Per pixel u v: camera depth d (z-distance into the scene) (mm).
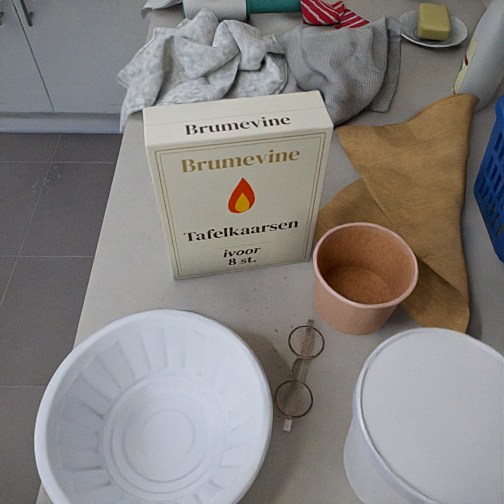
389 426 311
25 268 1635
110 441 421
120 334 421
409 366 335
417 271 454
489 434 308
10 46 1660
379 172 616
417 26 833
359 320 464
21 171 1903
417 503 293
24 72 1740
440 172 612
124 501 378
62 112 1958
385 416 315
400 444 304
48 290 1585
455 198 573
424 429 310
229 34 716
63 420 387
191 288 525
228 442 414
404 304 513
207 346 432
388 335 495
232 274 537
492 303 518
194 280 532
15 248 1683
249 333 495
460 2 895
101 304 513
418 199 585
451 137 630
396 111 707
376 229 487
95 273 536
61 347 1468
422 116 676
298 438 434
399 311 511
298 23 846
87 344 408
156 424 437
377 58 657
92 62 1708
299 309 512
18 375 1415
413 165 626
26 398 1375
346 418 445
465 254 556
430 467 297
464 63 668
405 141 654
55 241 1703
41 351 1459
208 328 421
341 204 590
